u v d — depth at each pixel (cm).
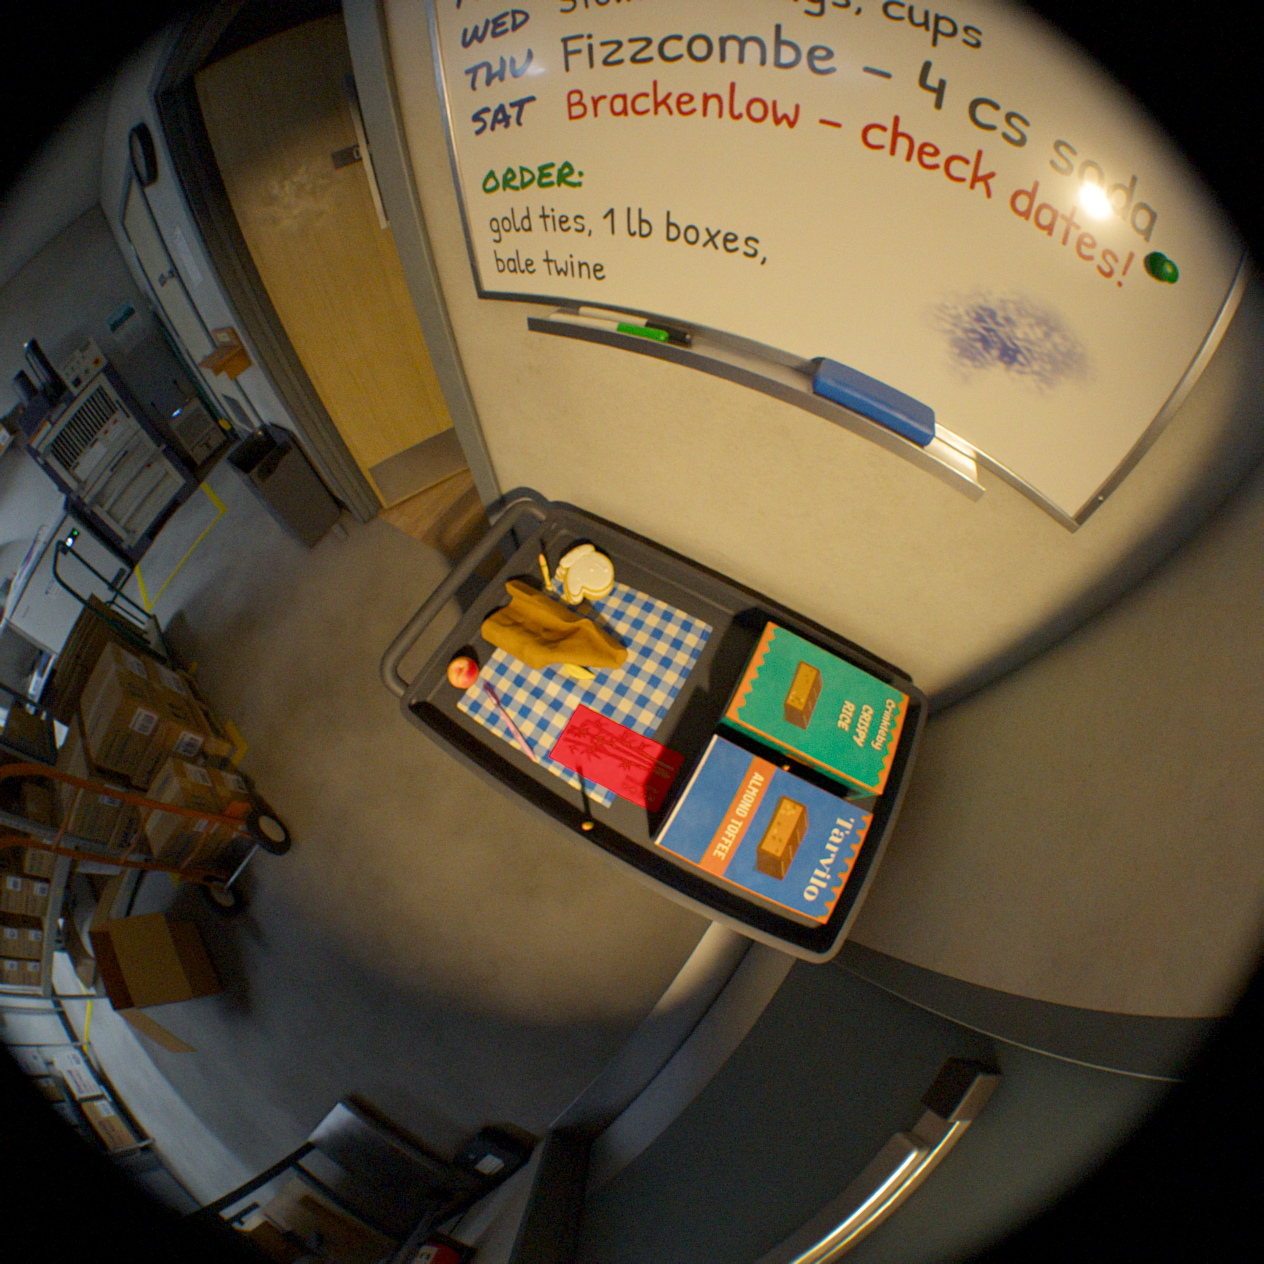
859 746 47.2
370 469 163.5
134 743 85.4
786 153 17.0
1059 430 19.8
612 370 47.9
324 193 64.8
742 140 17.5
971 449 27.7
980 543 35.4
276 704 140.4
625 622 66.8
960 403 25.7
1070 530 24.3
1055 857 20.7
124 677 86.6
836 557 51.9
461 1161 50.2
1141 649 18.7
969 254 15.4
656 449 55.5
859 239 20.3
